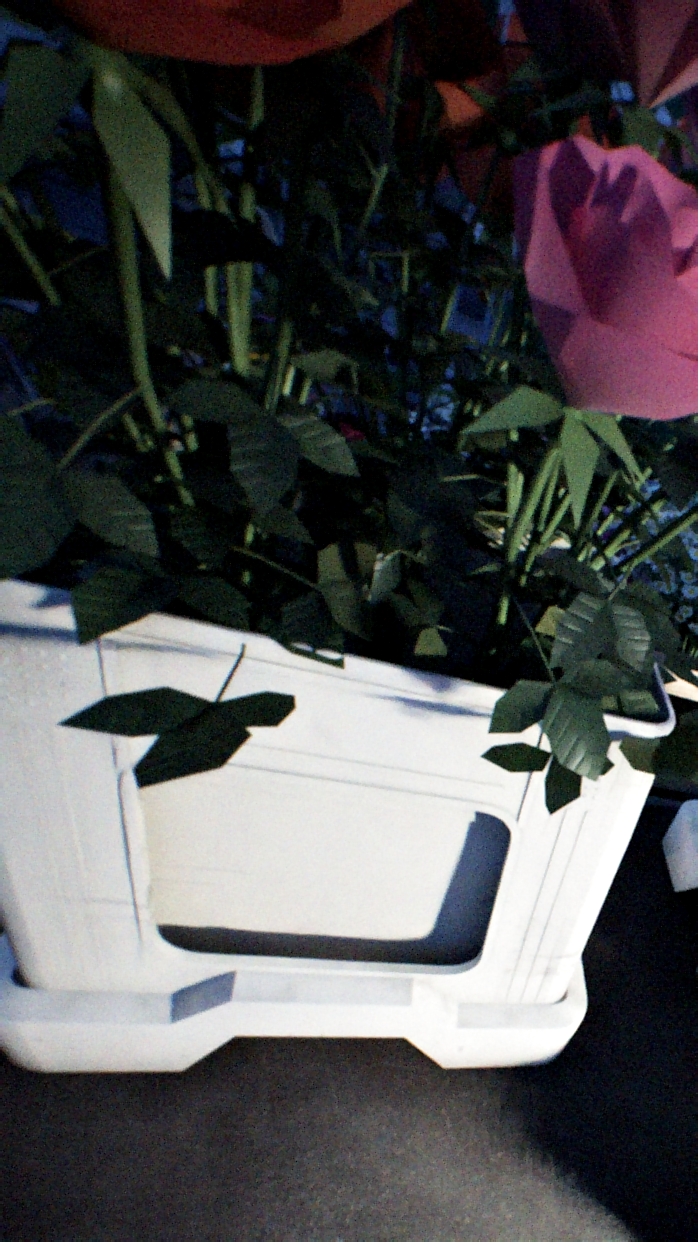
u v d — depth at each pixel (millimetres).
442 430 310
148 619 175
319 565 198
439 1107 358
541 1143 369
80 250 140
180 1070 309
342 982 306
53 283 136
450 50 229
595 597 175
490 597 378
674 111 3008
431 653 231
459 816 275
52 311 137
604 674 200
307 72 104
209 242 138
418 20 222
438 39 226
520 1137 366
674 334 96
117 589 170
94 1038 273
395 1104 348
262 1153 303
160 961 269
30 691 178
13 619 164
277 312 143
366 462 226
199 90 135
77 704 185
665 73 109
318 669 199
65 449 188
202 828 248
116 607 168
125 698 154
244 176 153
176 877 266
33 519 107
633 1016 463
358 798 254
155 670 185
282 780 222
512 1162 354
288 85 100
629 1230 355
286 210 124
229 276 163
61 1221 252
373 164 279
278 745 213
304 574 209
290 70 102
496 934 317
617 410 111
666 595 823
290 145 101
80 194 4704
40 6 3938
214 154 144
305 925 312
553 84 141
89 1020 267
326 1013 302
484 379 288
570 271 86
